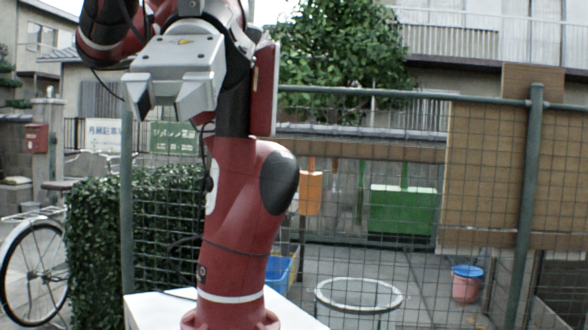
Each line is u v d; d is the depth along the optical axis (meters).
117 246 1.776
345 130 4.553
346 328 2.675
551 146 1.387
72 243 1.789
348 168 4.577
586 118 1.359
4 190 4.812
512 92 1.390
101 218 1.740
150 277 2.144
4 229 4.329
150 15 0.488
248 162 0.771
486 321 2.791
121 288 1.812
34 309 2.507
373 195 1.516
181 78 0.346
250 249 0.751
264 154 0.806
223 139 0.758
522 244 1.386
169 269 2.368
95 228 1.803
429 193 1.435
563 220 1.404
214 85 0.341
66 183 2.412
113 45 0.712
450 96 1.385
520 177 1.413
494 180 1.400
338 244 4.738
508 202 1.427
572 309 2.175
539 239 1.422
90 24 0.617
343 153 1.467
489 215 1.440
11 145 5.228
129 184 1.570
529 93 1.381
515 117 1.396
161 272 2.279
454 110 1.398
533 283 2.147
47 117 4.942
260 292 0.799
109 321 1.798
